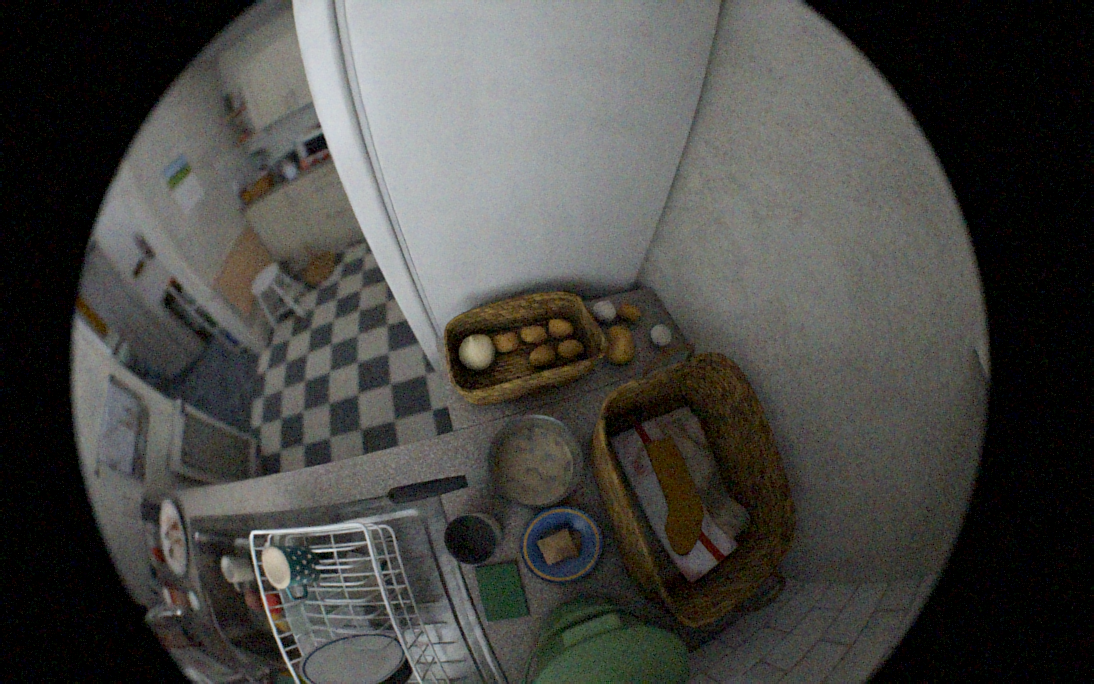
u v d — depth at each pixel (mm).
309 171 1360
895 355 145
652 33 169
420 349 1657
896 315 134
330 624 312
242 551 451
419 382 1557
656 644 194
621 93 273
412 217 387
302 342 1679
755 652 197
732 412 435
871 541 151
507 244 505
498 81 234
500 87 243
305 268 1931
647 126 331
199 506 355
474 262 519
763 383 423
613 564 411
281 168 1279
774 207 285
